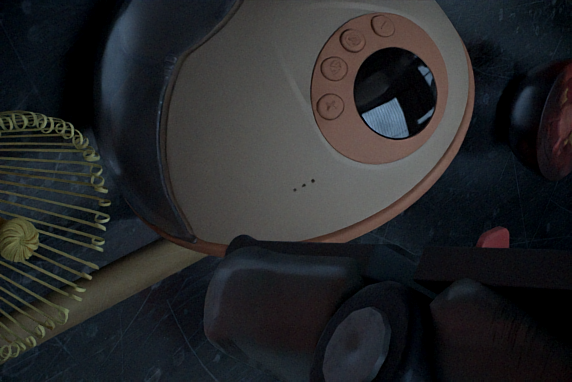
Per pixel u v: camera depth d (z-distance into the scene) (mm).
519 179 750
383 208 430
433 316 130
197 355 577
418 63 429
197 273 564
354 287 141
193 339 572
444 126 431
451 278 130
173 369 567
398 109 423
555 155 710
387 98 422
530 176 759
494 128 716
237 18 431
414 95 425
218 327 156
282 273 151
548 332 119
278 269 152
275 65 421
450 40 443
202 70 428
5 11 455
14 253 337
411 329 130
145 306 544
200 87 426
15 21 459
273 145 419
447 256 132
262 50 424
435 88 430
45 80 476
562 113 703
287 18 427
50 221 494
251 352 155
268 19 428
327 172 420
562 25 743
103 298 482
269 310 151
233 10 435
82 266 512
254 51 424
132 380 550
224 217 433
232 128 422
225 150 423
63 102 485
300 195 423
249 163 422
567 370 116
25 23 463
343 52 422
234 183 425
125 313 537
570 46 756
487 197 728
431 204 688
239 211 429
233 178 425
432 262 133
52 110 482
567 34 750
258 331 152
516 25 707
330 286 143
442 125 431
